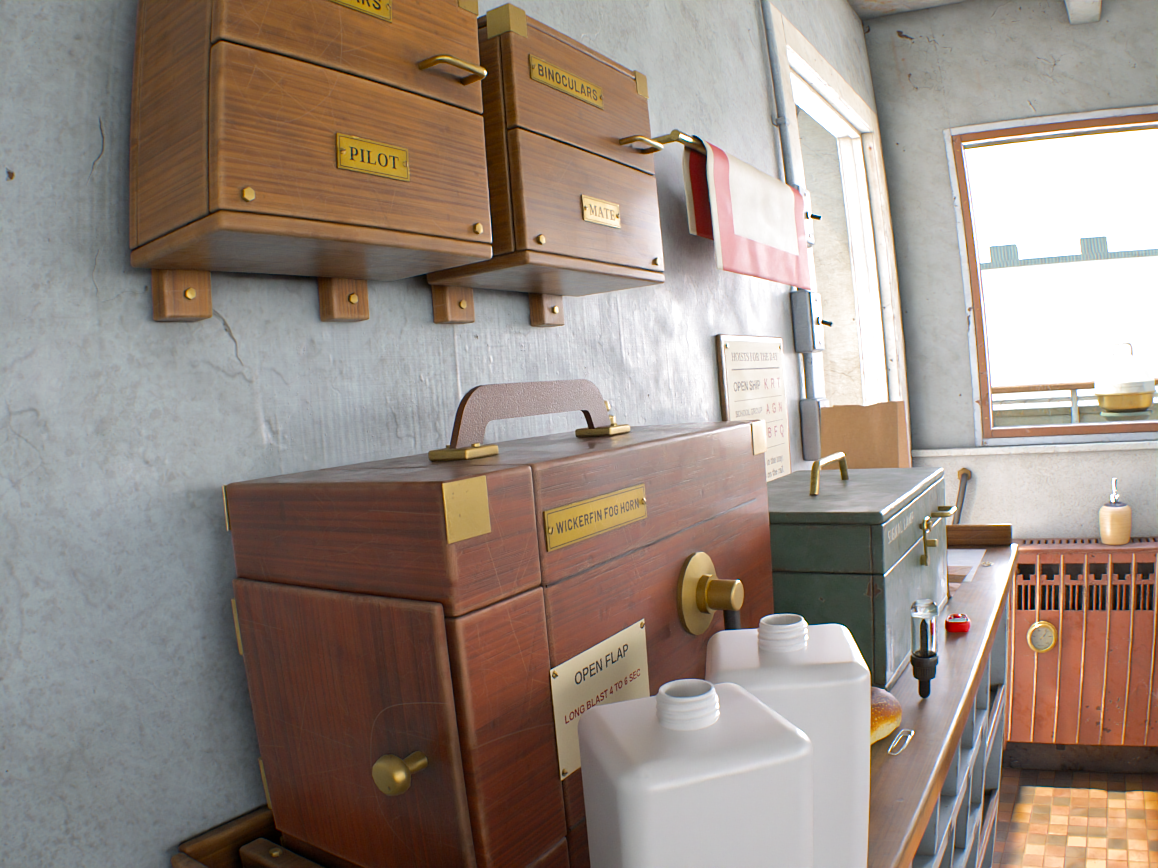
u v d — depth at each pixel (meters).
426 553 0.389
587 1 0.944
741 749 0.322
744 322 1.298
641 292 1.018
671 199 1.102
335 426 0.611
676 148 1.126
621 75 0.750
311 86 0.442
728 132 1.295
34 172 0.410
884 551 0.713
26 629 0.402
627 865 0.314
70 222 0.433
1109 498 2.028
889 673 0.728
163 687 0.476
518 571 0.423
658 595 0.547
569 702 0.454
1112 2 1.908
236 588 0.471
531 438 0.714
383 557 0.406
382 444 0.651
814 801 0.406
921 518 0.856
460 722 0.388
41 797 0.395
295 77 0.432
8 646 0.392
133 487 0.469
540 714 0.432
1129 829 1.774
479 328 0.757
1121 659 1.967
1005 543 1.260
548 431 0.841
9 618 0.394
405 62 0.508
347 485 0.416
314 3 0.442
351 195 0.469
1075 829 1.845
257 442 0.551
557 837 0.439
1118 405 3.467
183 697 0.487
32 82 0.403
